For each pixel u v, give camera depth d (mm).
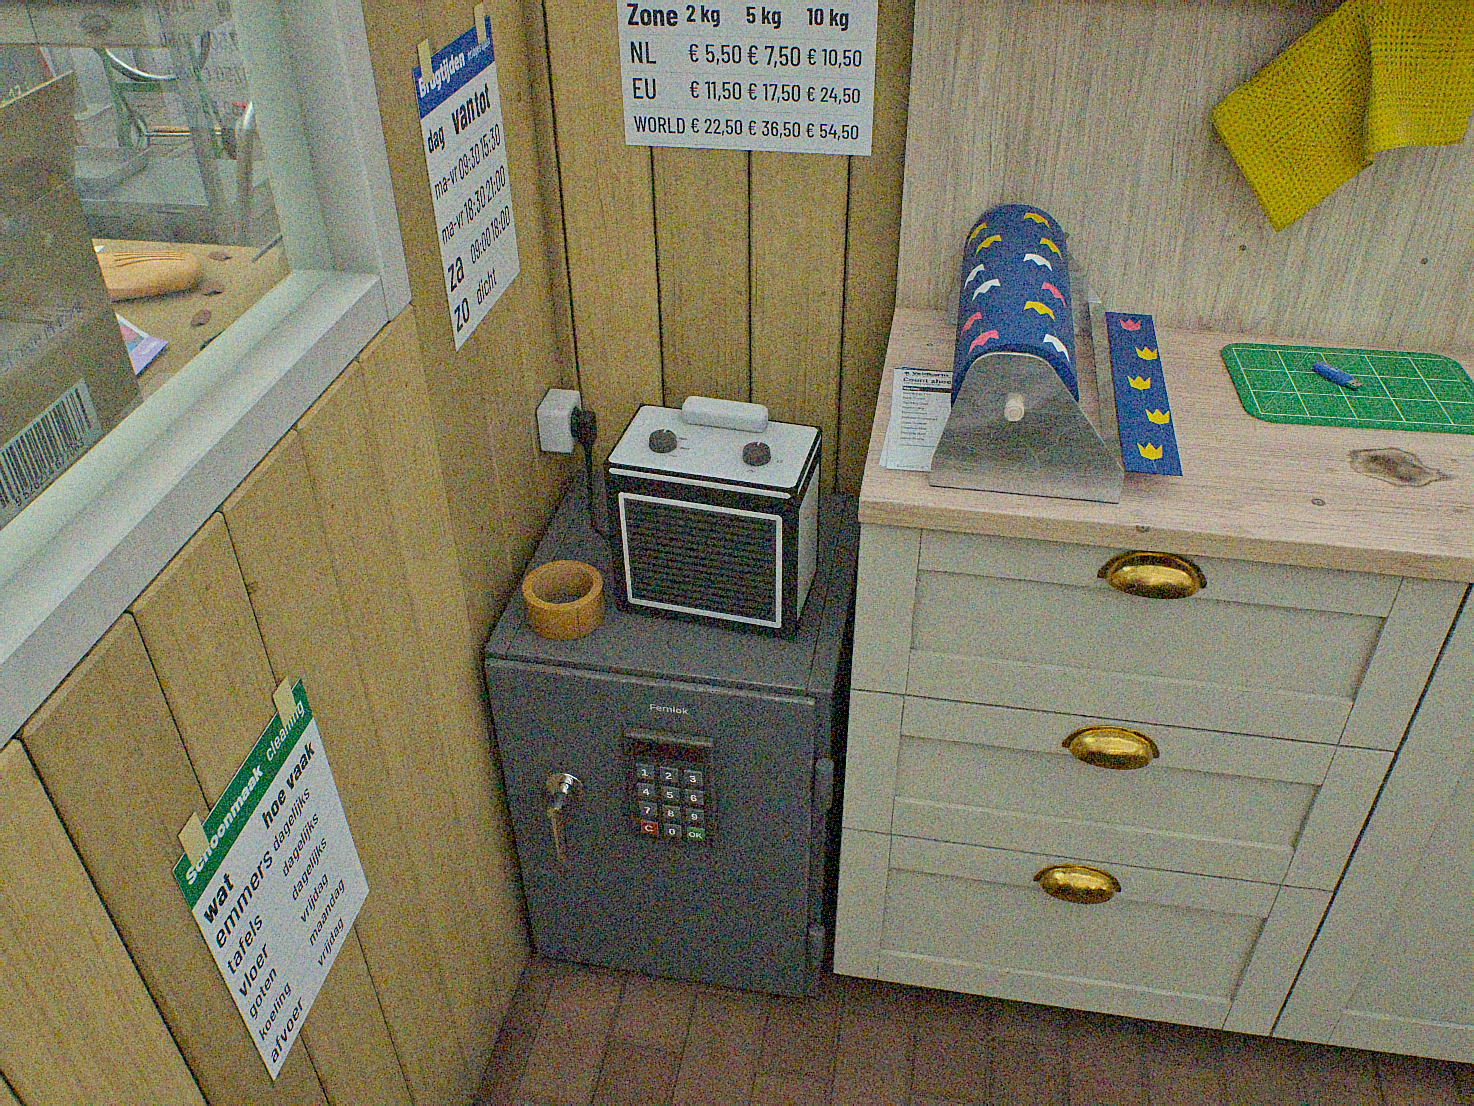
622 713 1468
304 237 1132
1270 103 1232
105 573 797
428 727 1356
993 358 1105
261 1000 1040
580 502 1718
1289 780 1315
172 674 874
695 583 1454
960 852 1481
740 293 1577
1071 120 1350
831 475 1712
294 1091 1118
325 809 1126
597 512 1697
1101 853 1436
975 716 1347
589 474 1683
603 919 1720
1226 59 1282
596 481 1760
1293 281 1406
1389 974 1478
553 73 1454
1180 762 1330
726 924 1672
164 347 1455
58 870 771
